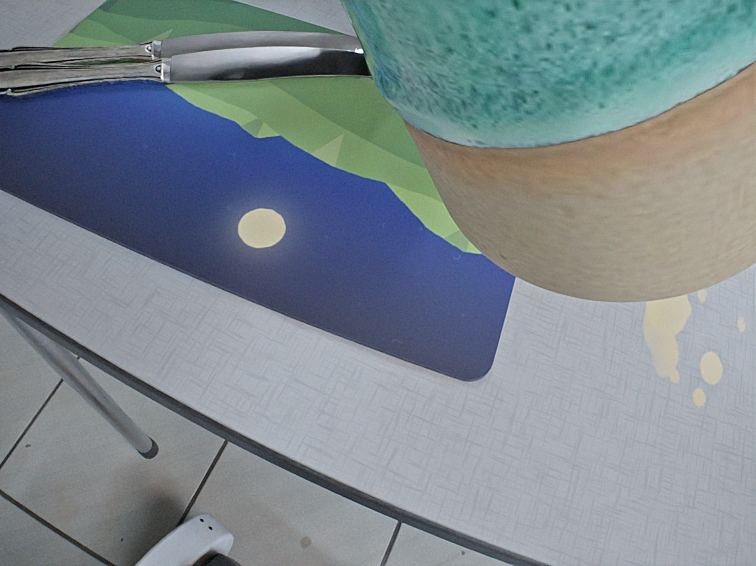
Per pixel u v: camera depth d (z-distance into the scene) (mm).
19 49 284
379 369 228
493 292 256
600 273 84
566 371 242
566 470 215
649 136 58
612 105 53
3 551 664
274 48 316
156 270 235
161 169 263
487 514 199
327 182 277
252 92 305
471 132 65
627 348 254
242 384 213
